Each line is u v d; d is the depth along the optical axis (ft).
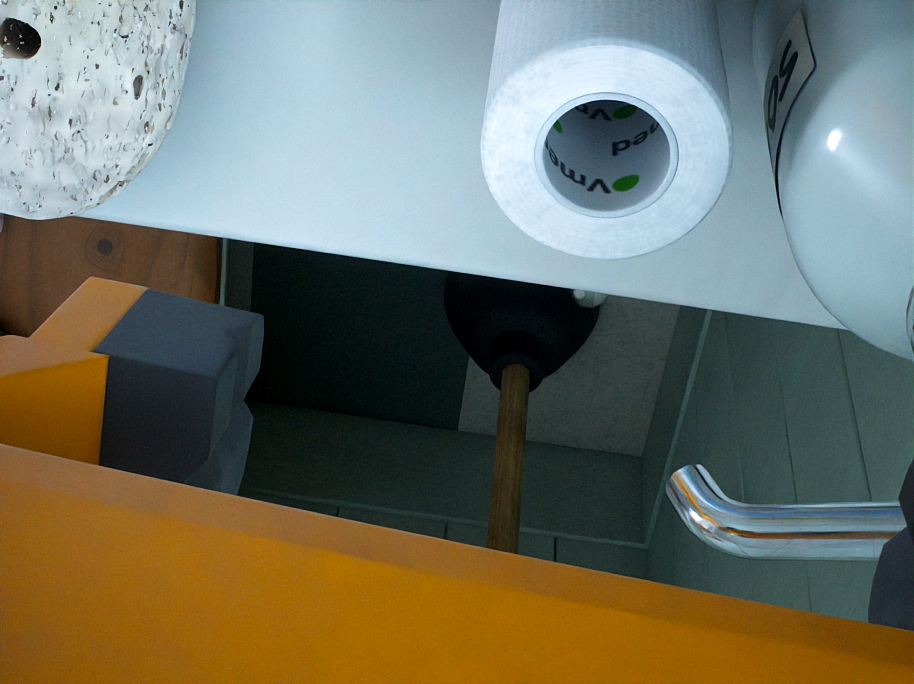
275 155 1.176
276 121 1.159
